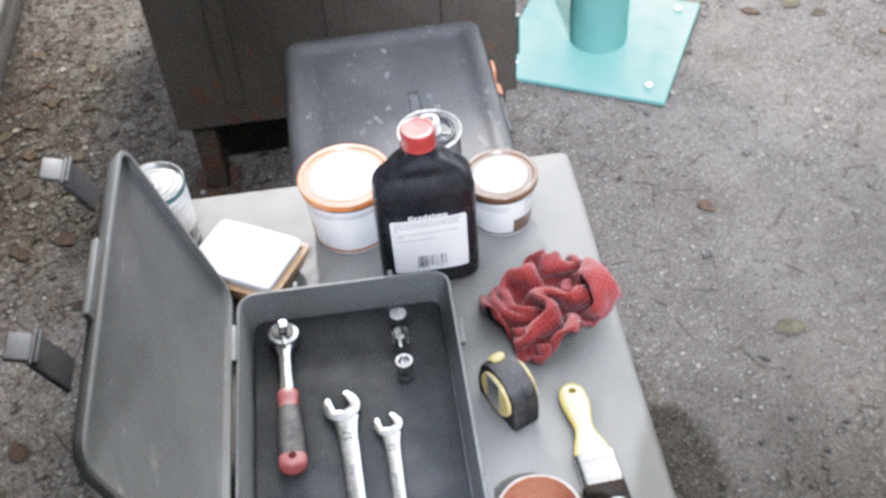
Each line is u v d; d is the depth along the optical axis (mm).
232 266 1345
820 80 2751
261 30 2286
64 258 2473
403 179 1216
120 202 1061
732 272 2321
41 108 2866
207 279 1216
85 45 3047
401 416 1167
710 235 2400
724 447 2022
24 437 2134
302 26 2291
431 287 1274
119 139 2757
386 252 1290
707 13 2982
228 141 2725
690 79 2786
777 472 1979
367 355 1227
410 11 2297
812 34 2887
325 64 1923
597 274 1248
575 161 2596
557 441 1168
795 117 2658
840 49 2835
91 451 860
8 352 836
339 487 1110
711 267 2335
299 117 1818
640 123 2678
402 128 1193
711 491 1960
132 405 952
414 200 1230
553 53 2877
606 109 2723
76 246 2497
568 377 1226
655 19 2956
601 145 2630
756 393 2102
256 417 1177
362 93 1859
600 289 1240
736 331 2210
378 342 1239
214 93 2385
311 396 1192
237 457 1099
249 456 1140
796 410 2069
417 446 1139
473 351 1260
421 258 1297
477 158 1380
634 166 2571
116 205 1049
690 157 2581
